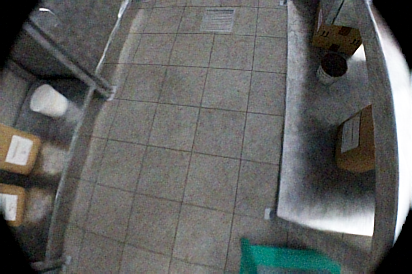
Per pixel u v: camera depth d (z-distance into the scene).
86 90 1.146
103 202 1.139
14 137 0.907
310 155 0.851
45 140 1.096
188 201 1.069
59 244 1.104
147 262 1.008
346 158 0.730
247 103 1.178
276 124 1.116
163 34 1.435
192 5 1.482
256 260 0.810
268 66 1.227
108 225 1.096
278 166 1.050
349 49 0.922
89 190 1.175
